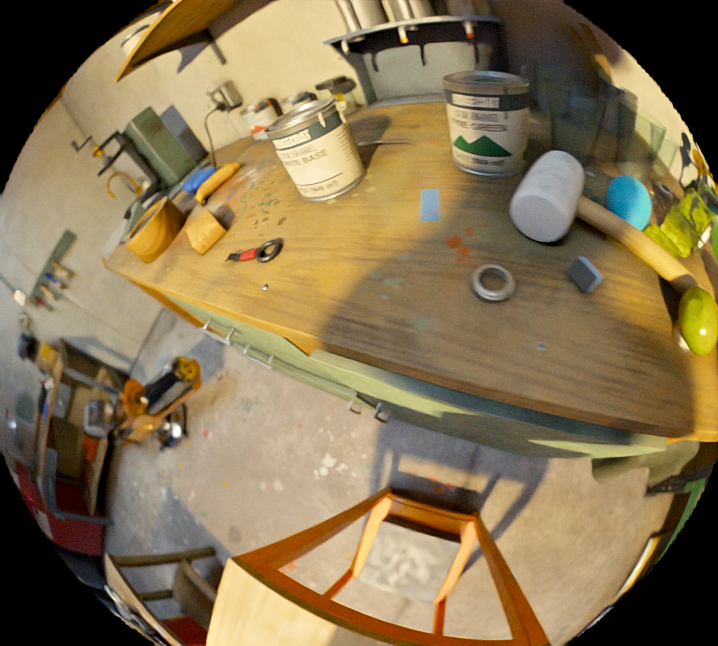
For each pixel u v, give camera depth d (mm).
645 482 492
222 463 1150
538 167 186
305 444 1088
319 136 260
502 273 201
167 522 1037
